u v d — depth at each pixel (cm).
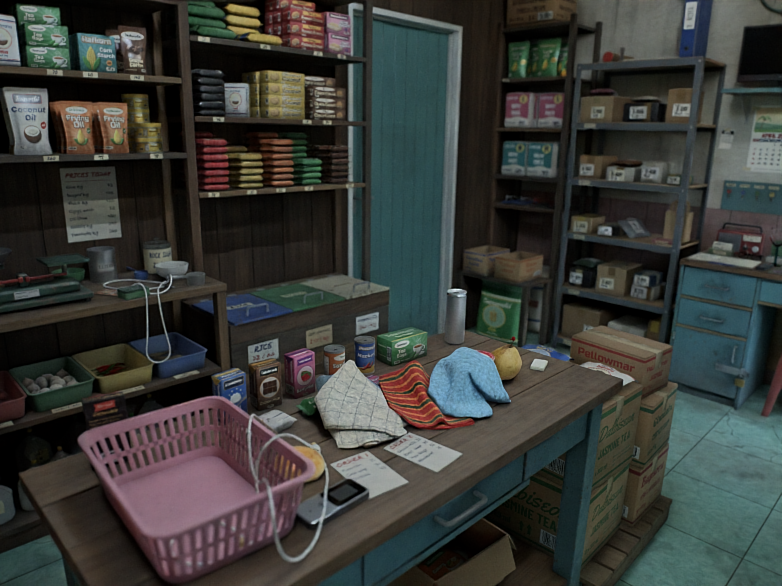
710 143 340.8
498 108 400.3
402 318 391.2
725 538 207.6
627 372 193.1
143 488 100.0
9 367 223.7
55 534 88.8
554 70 371.6
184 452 108.4
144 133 218.8
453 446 116.8
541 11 366.0
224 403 109.8
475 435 121.3
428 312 409.2
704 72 336.6
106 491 93.6
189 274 230.4
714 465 255.4
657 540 206.7
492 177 412.5
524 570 166.0
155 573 81.1
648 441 190.5
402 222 373.3
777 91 290.3
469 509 111.1
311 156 292.8
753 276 292.0
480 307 409.7
